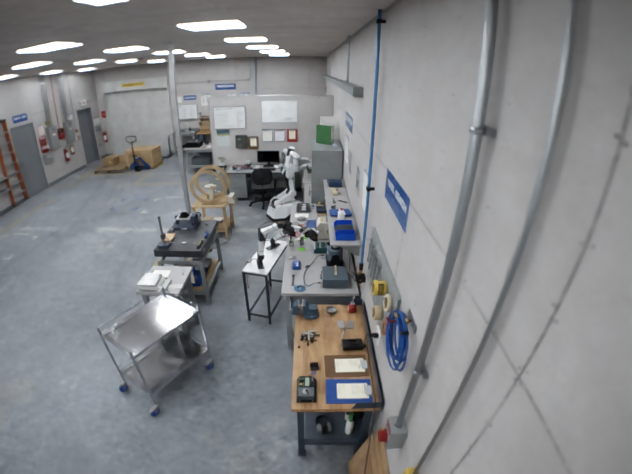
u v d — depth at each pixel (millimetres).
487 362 915
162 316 3056
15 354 3363
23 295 4425
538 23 637
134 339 2754
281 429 2878
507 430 755
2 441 2315
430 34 1347
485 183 974
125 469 2353
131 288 4786
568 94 584
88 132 11218
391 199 2192
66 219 6972
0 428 2436
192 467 2461
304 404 2225
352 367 2538
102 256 5580
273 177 7513
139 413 2912
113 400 3011
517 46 739
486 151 960
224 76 11106
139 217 7088
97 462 2364
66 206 7675
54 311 4173
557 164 643
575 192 591
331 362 2587
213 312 4395
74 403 2900
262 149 8063
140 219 6995
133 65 10757
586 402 507
